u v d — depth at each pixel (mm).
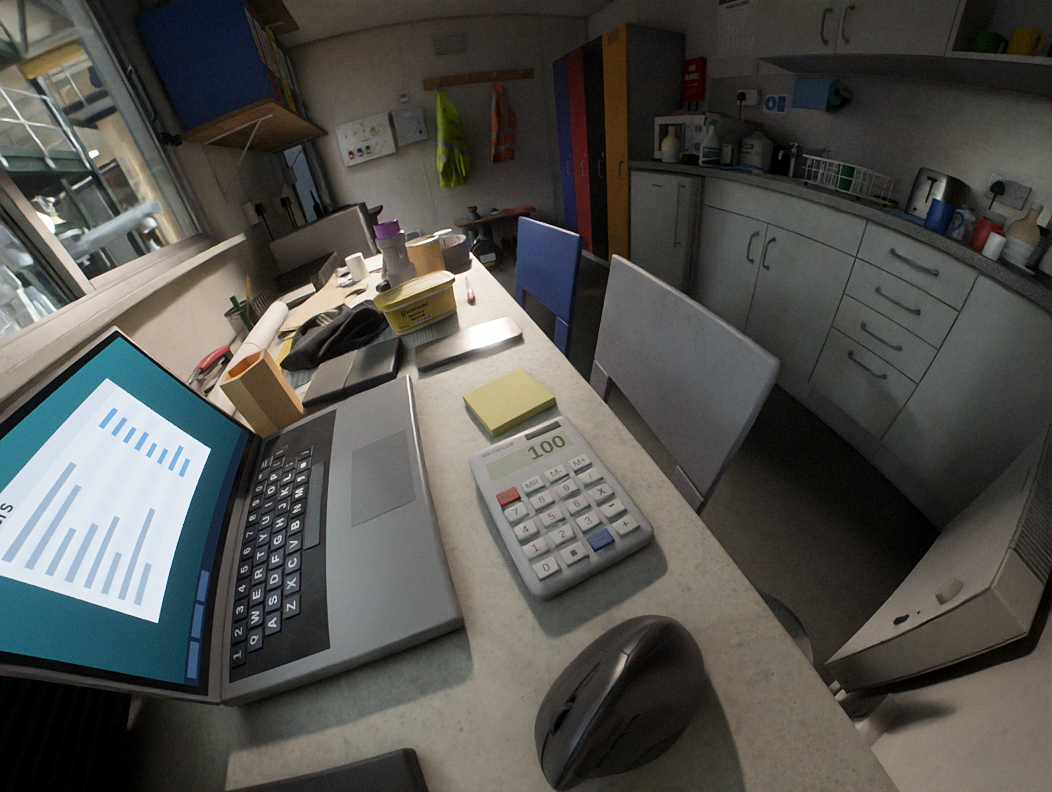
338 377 410
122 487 143
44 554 75
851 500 1115
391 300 461
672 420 526
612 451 316
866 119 850
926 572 508
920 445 942
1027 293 449
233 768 131
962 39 335
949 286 659
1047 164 406
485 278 650
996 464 692
